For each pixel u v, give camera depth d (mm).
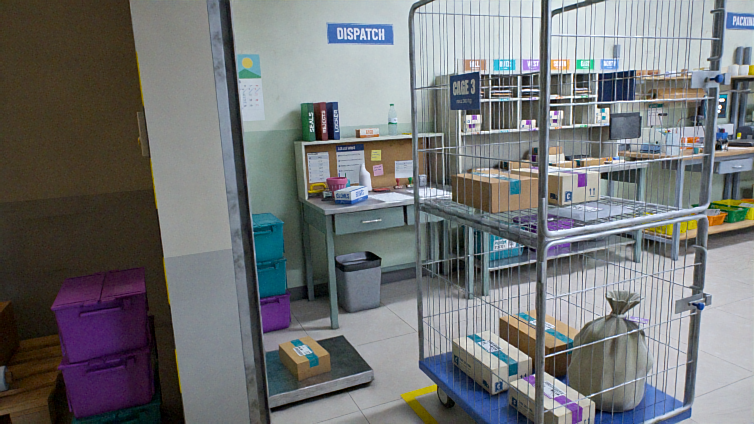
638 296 1817
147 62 1417
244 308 1644
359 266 3288
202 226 1546
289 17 3290
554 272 3968
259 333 1722
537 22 4076
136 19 1390
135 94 3003
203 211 1541
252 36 3217
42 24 2769
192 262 1551
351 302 3325
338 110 3311
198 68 1472
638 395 1815
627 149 4658
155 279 3212
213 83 1495
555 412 1695
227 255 1591
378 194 3383
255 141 3327
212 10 1466
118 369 1859
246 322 1654
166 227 1505
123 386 1905
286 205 3480
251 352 1677
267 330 3090
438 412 2198
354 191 3086
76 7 2819
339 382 2362
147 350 1906
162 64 1433
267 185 3405
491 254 3689
